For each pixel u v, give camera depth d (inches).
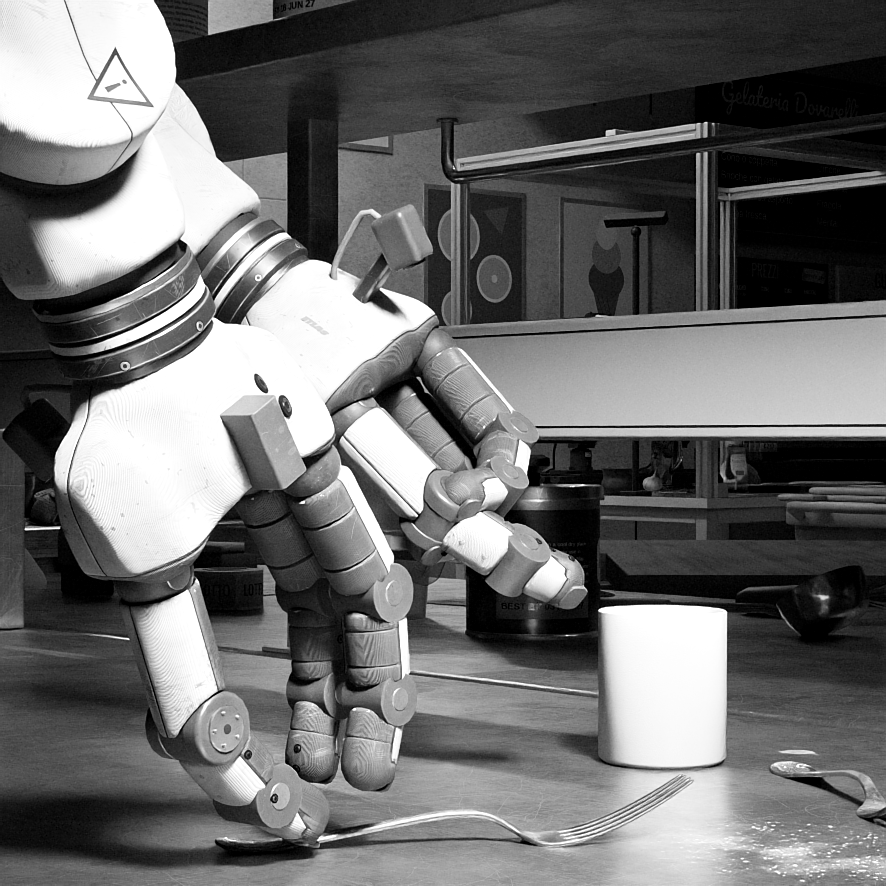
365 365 39.52
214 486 30.19
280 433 30.12
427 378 41.72
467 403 41.18
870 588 76.23
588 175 256.10
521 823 36.24
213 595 80.77
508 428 40.76
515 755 44.02
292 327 39.72
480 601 70.04
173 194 29.88
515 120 293.54
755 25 50.10
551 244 297.99
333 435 31.97
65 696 54.08
